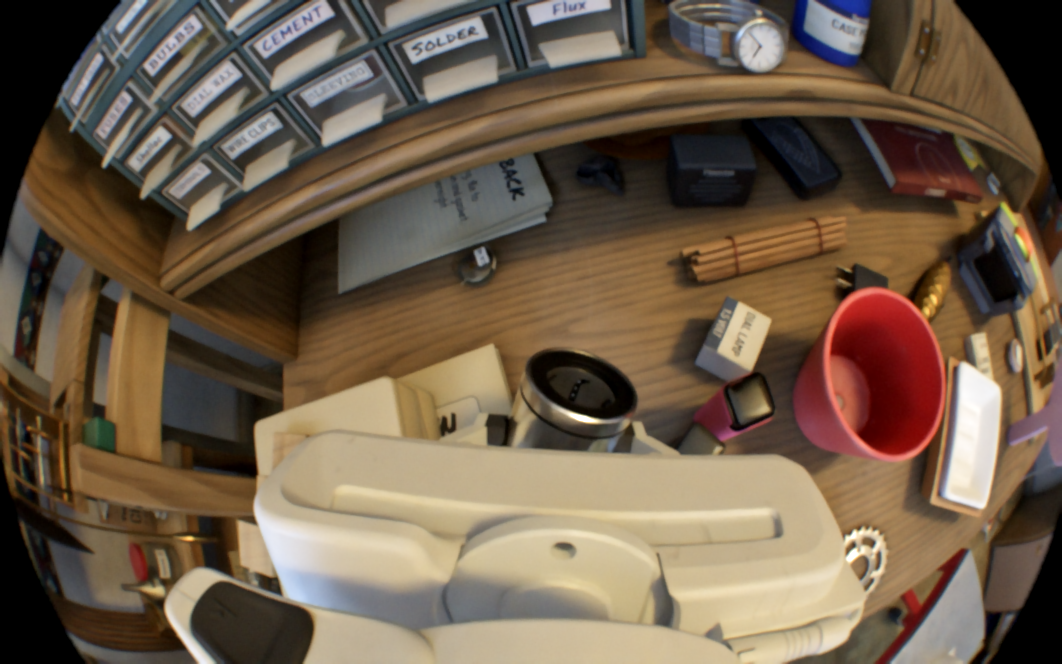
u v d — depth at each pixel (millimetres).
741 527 119
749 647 83
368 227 404
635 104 173
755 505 126
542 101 175
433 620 100
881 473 256
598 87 172
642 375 318
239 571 701
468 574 103
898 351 226
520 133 184
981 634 183
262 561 195
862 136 285
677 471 147
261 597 62
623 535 100
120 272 173
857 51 137
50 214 81
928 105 141
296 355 380
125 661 171
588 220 362
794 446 280
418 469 141
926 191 251
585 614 102
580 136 191
